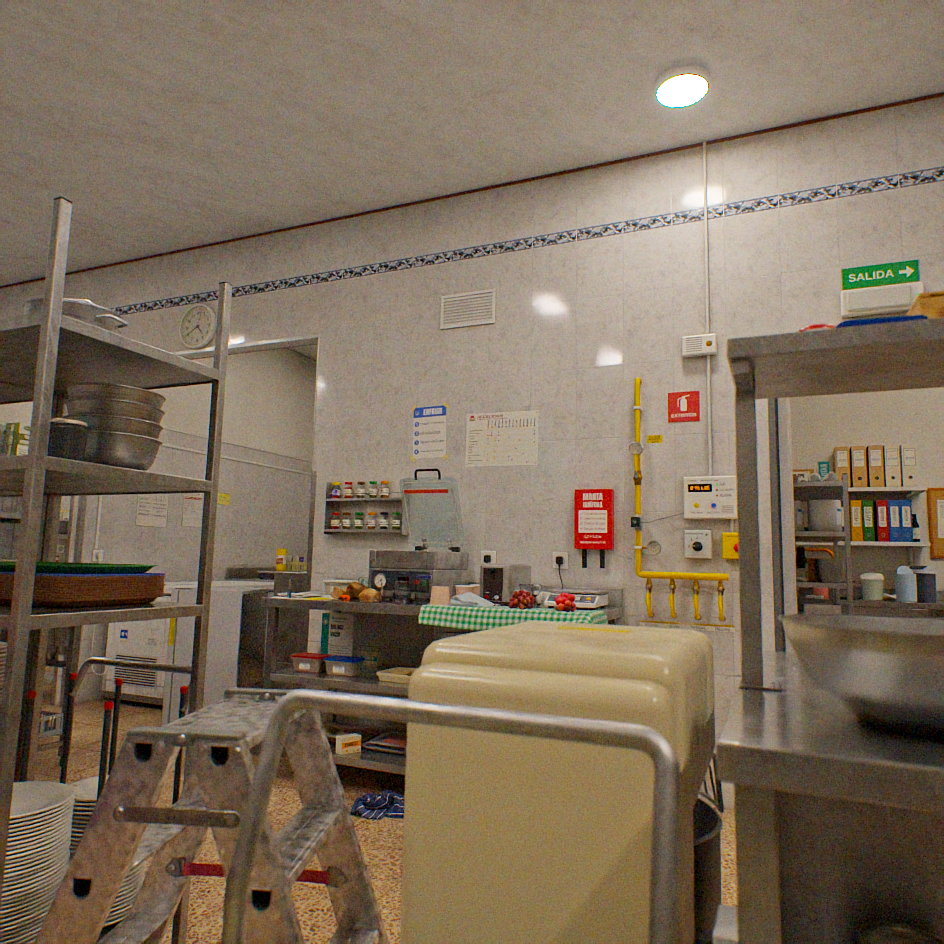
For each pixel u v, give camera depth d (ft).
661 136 11.668
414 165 12.700
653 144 11.895
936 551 18.036
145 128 11.802
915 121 10.563
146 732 3.987
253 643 15.071
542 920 2.825
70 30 9.633
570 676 3.010
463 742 3.051
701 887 3.778
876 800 2.159
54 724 11.814
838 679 2.577
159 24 9.480
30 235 15.920
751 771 2.305
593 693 2.872
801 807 3.054
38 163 12.954
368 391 13.883
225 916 2.599
